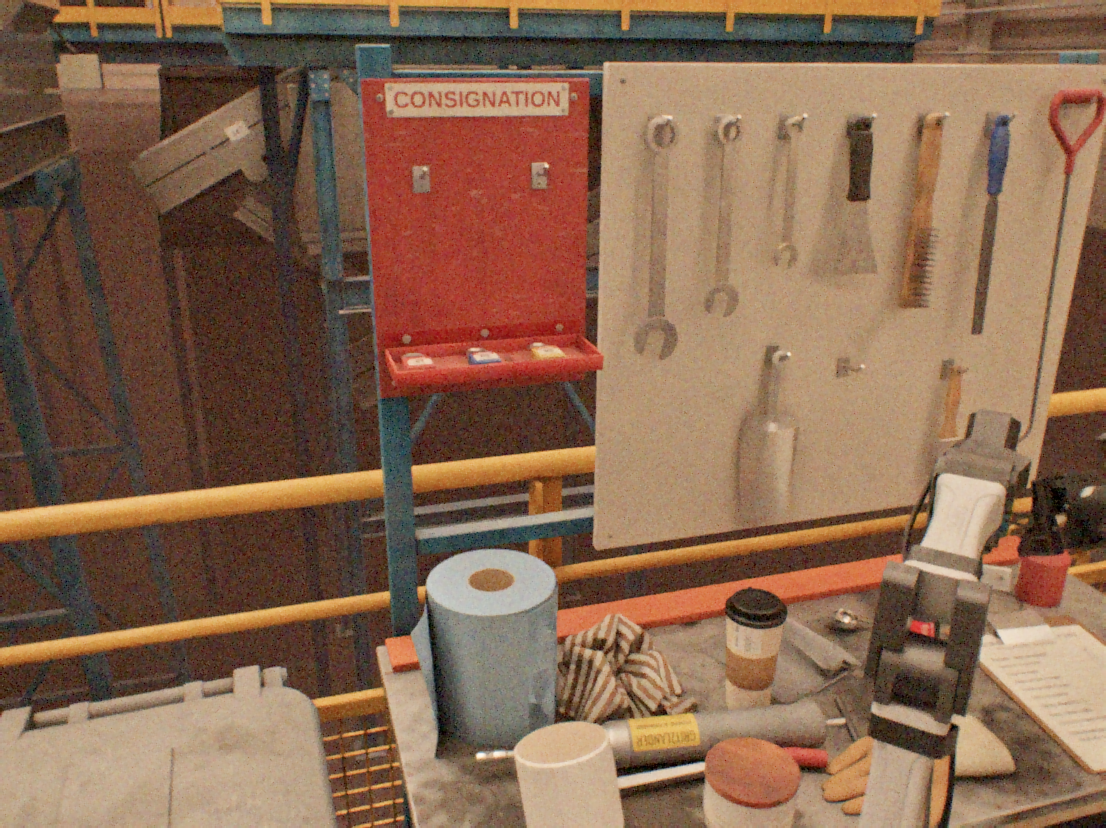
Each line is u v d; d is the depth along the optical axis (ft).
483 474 4.955
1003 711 4.314
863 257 4.612
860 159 4.442
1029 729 4.200
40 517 4.388
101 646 4.633
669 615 4.953
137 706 4.395
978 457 3.328
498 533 4.784
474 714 4.024
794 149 4.370
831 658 4.546
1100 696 4.403
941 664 2.774
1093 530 4.000
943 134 4.674
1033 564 5.103
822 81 4.395
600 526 4.858
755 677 4.164
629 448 4.753
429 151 4.031
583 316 4.491
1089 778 3.913
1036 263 5.105
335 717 5.167
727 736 3.928
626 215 4.336
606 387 4.601
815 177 4.550
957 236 4.899
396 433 4.428
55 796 3.618
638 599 5.099
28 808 3.559
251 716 4.096
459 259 4.225
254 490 4.655
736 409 4.860
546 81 4.075
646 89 4.167
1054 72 4.740
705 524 5.046
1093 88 4.838
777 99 4.360
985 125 4.720
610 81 4.109
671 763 3.984
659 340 4.599
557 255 4.352
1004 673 4.565
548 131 4.149
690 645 4.791
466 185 4.124
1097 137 4.946
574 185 4.265
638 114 4.194
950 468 3.280
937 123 4.519
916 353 5.073
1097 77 4.823
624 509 4.866
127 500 4.520
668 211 4.389
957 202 4.830
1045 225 5.038
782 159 4.468
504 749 3.885
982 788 3.856
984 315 4.940
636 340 4.415
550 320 4.444
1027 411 5.440
